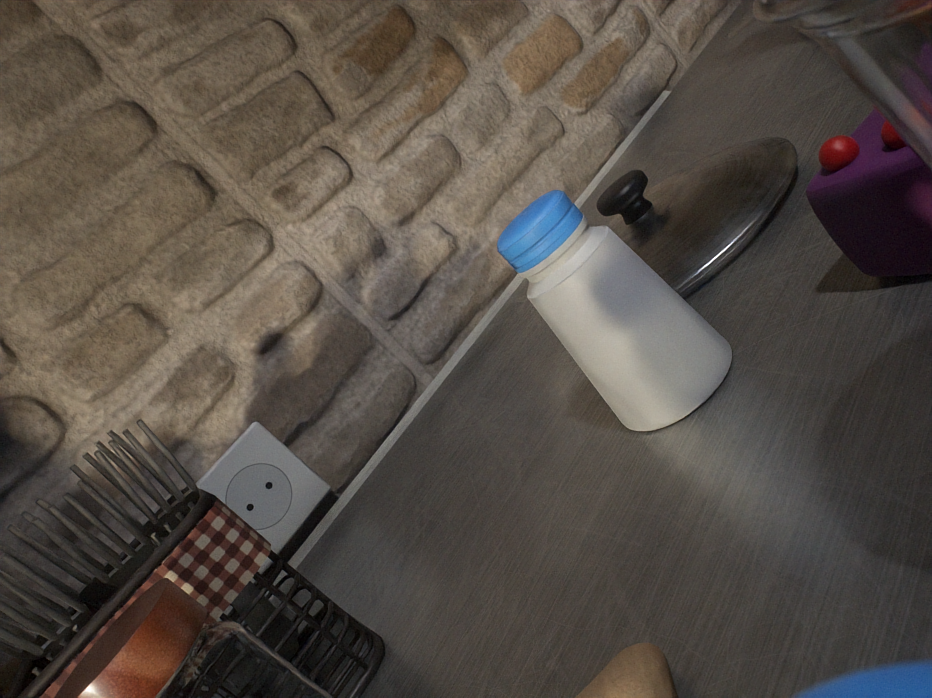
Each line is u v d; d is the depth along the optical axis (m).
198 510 0.292
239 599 0.343
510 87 0.737
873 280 0.266
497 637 0.270
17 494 0.454
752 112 0.540
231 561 0.292
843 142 0.239
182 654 0.212
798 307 0.289
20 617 0.251
